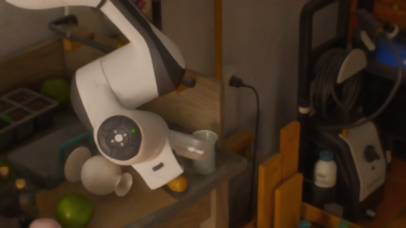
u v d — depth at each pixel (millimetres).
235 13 2559
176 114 1811
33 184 1663
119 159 1233
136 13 1224
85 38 1842
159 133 1325
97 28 2093
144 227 1541
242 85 2549
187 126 1802
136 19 1220
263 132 2924
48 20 1993
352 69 2659
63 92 1898
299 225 2497
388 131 3310
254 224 2613
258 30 2685
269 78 2833
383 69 2724
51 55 1982
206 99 1726
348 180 2708
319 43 3014
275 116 2950
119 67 1257
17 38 1938
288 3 2767
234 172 1720
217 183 1683
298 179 2550
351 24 3019
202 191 1651
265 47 2748
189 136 1448
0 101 1863
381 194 2890
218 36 2417
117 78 1256
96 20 2081
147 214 1569
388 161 2907
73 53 1983
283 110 2979
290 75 2932
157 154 1341
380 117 3310
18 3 1167
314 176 2699
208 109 1734
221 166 1715
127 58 1258
